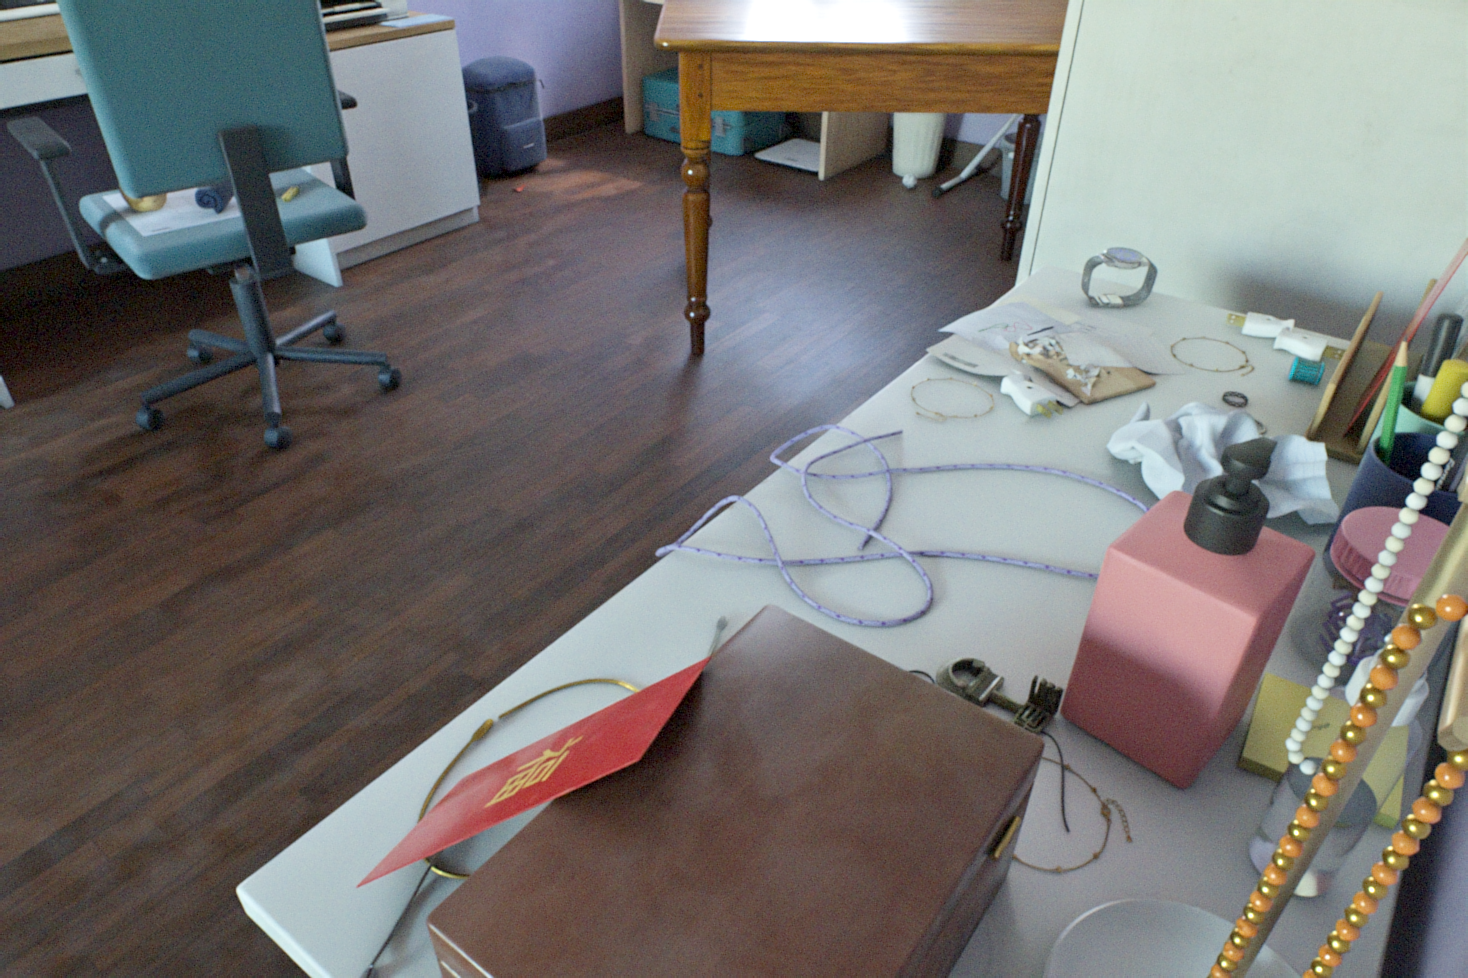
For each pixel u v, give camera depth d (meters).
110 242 1.964
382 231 2.999
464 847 0.498
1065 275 1.109
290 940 0.458
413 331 2.625
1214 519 0.476
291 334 2.372
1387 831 0.514
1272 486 0.768
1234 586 0.473
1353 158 1.182
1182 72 1.249
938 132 3.653
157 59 1.701
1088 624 0.530
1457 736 0.173
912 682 0.459
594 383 2.408
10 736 1.492
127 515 1.946
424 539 1.898
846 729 0.436
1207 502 0.479
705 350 2.559
